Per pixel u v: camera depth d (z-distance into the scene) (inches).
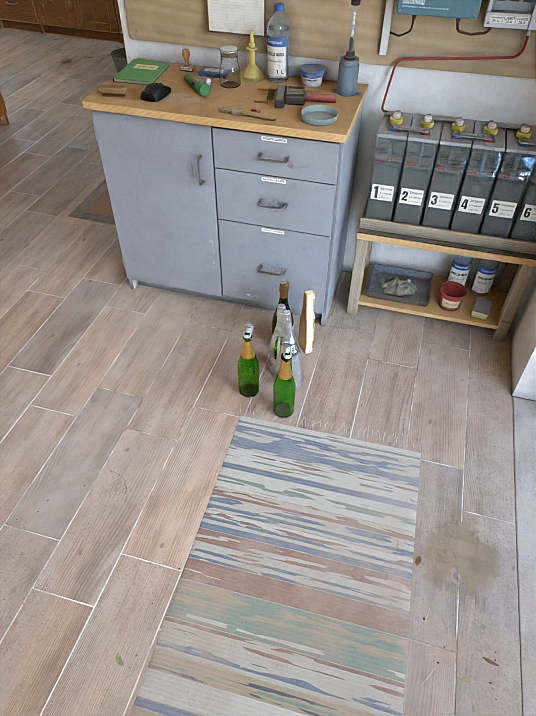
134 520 70.84
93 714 56.32
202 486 74.29
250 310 99.31
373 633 61.52
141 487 74.16
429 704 57.01
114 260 109.58
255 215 84.14
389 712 56.42
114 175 86.33
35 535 69.45
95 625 62.11
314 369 89.33
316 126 72.99
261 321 97.27
